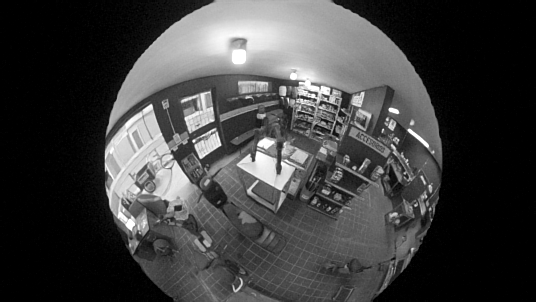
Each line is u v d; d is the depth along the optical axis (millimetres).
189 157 1670
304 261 1011
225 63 788
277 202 1365
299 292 520
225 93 1860
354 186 1163
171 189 1731
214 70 972
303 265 953
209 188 1039
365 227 1242
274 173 1296
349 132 919
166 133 1049
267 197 1749
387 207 1406
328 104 2976
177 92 880
